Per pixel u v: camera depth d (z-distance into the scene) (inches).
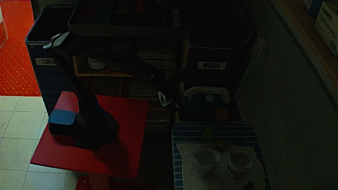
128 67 39.40
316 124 39.61
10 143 86.70
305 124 42.75
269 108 56.79
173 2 73.43
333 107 35.56
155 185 80.39
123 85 81.07
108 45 76.19
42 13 70.92
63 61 41.34
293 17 31.90
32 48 62.04
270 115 56.19
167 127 84.18
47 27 75.49
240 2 75.63
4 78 108.78
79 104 44.69
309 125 41.55
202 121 52.61
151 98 75.99
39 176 79.47
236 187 43.01
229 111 55.03
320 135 38.40
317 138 39.14
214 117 52.46
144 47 68.53
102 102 54.97
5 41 127.67
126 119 52.33
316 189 38.24
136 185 79.94
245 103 71.30
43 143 46.95
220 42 64.18
